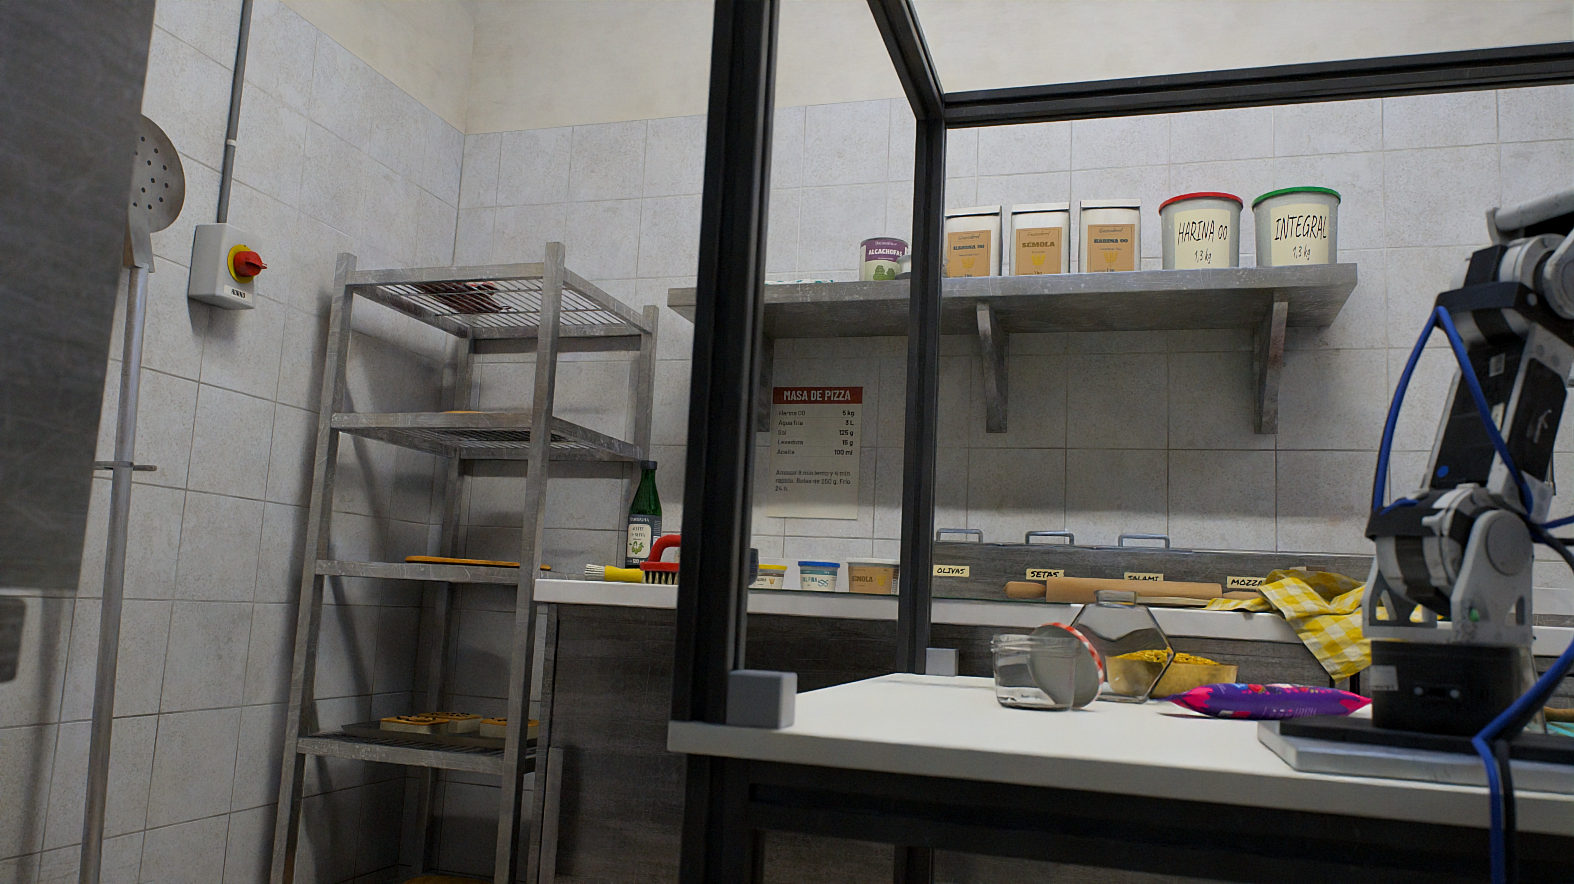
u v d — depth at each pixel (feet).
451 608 9.067
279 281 7.662
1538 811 2.082
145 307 6.076
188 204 6.925
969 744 2.426
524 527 7.144
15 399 1.758
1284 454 7.446
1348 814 2.199
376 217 8.626
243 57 7.250
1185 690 4.176
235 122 7.192
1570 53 4.703
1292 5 7.840
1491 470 2.499
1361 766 2.209
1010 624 5.547
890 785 2.456
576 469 8.965
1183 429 7.655
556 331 7.344
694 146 9.063
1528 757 2.210
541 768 6.297
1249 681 5.389
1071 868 5.504
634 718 6.197
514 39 9.725
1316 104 7.699
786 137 8.835
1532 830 2.083
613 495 8.838
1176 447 7.652
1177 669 4.175
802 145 8.785
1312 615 5.156
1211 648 5.369
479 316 8.902
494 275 7.483
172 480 6.828
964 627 5.723
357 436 8.439
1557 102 7.264
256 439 7.475
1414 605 2.621
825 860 5.783
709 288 2.711
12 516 1.755
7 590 5.838
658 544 6.404
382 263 8.699
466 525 9.191
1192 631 5.298
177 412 6.859
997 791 2.391
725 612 2.585
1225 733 2.996
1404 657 2.428
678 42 9.242
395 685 8.897
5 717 5.834
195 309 6.983
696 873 2.552
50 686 6.074
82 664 6.257
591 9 9.537
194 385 6.981
